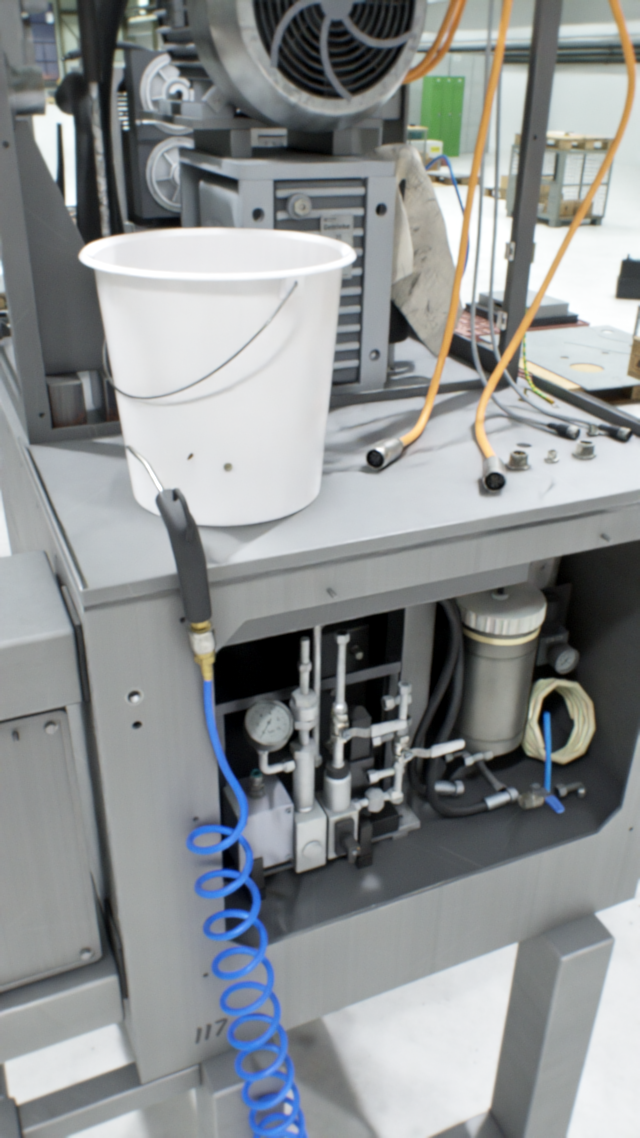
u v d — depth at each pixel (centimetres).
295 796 116.7
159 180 456.5
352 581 93.5
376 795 122.7
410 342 165.1
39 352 113.1
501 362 127.4
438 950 128.5
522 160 129.1
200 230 105.4
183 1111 185.4
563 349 644.7
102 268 85.7
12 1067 193.1
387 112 144.0
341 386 135.4
